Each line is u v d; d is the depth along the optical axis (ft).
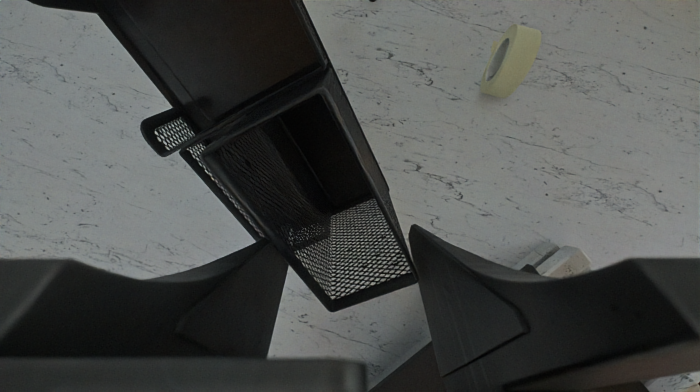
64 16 0.916
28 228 0.879
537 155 0.815
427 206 0.822
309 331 0.817
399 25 0.859
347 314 0.815
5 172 0.894
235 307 0.267
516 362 0.198
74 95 0.898
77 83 0.900
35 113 0.901
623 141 0.806
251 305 0.307
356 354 0.807
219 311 0.236
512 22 0.843
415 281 0.429
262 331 0.347
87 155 0.884
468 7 0.852
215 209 0.853
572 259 0.667
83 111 0.893
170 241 0.854
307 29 0.387
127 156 0.877
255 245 0.346
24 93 0.907
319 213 0.633
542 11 0.840
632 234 0.790
